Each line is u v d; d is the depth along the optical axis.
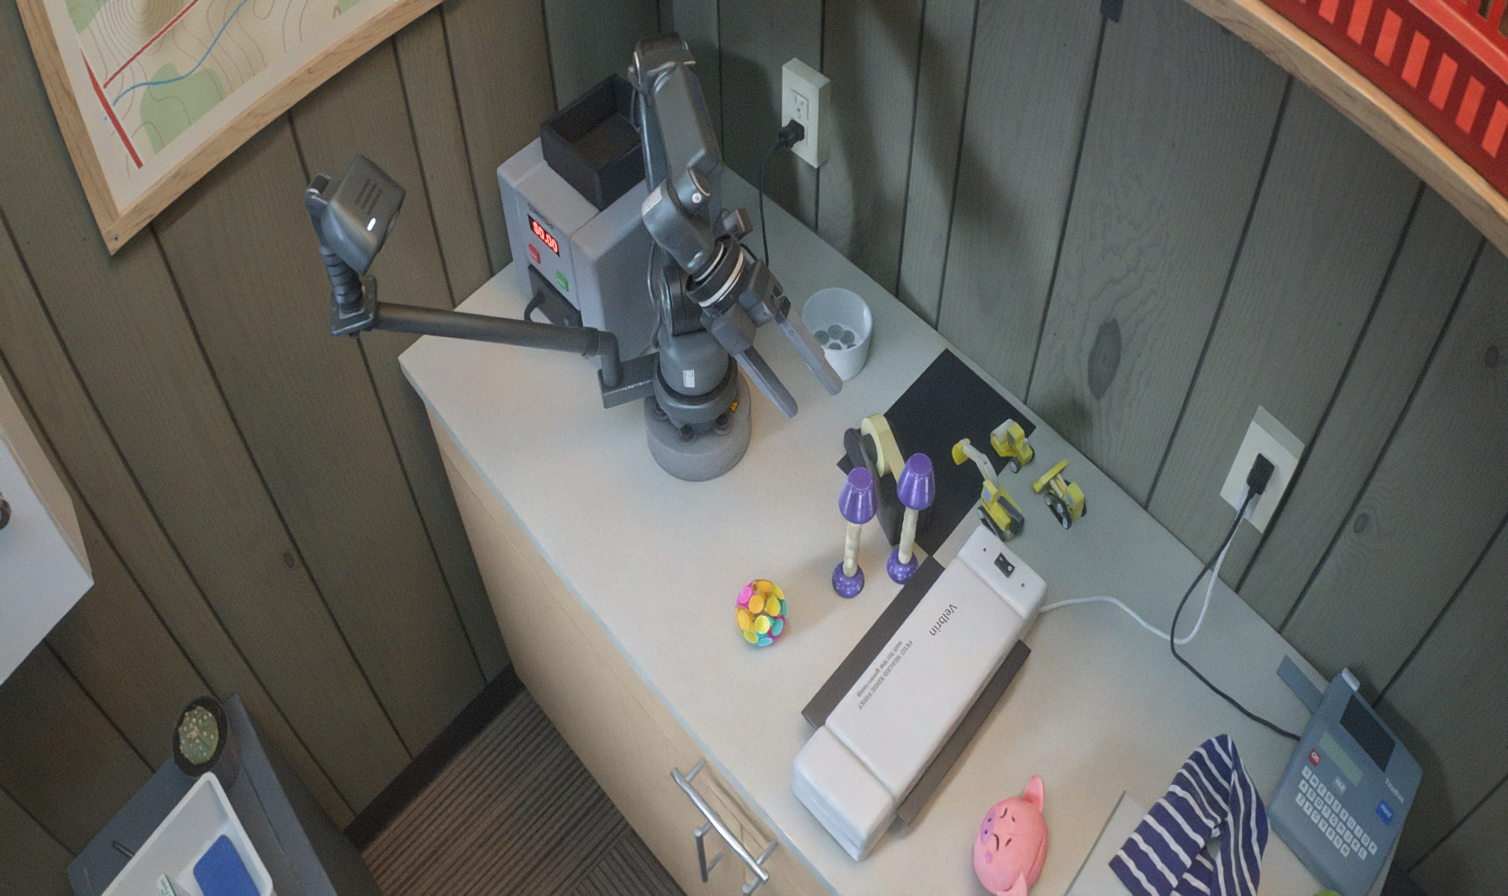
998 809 0.955
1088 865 0.980
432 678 1.844
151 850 1.171
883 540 1.221
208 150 0.985
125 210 0.926
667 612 1.173
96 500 1.059
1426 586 0.890
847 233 1.468
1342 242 0.822
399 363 1.424
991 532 1.135
